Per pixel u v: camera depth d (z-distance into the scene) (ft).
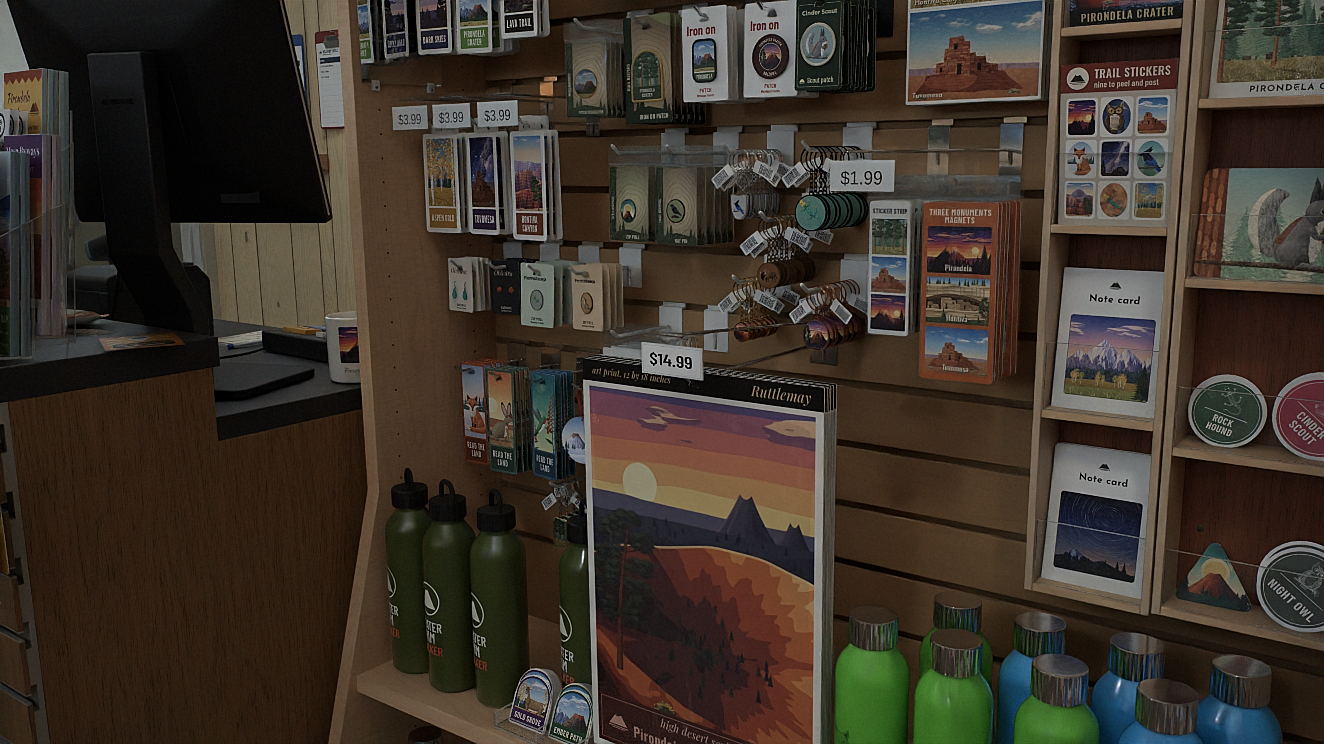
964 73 3.792
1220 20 3.310
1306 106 3.201
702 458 3.833
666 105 4.409
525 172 4.758
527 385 5.221
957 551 4.287
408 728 5.455
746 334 4.388
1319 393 3.298
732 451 3.751
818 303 4.262
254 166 4.865
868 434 4.442
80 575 4.284
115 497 4.361
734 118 4.591
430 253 5.255
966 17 3.758
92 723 4.382
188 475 4.596
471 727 4.704
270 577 4.958
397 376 5.175
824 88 3.841
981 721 3.372
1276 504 3.469
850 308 4.354
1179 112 3.283
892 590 4.486
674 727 4.107
